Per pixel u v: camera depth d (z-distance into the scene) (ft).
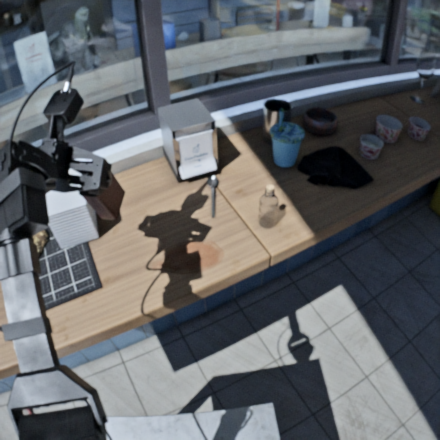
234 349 4.885
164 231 2.433
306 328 5.085
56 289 2.075
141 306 2.022
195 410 4.236
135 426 1.995
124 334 4.612
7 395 4.101
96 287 2.097
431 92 4.220
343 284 5.607
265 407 2.105
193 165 2.698
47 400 0.852
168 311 2.103
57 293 2.054
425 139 3.290
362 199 2.633
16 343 0.909
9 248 0.986
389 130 3.079
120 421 2.012
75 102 1.361
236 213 2.545
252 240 2.368
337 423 4.009
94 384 4.429
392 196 2.694
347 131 3.318
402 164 2.961
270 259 2.323
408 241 6.197
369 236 6.315
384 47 4.033
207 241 2.367
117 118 3.045
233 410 2.096
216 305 5.321
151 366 4.684
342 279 5.677
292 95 3.630
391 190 2.708
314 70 3.786
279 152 2.787
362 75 3.994
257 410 2.092
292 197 2.652
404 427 3.820
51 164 1.272
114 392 4.367
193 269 2.210
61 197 2.192
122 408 4.205
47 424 0.827
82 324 1.922
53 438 0.785
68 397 0.871
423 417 3.866
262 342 4.960
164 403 4.295
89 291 2.074
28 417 0.840
